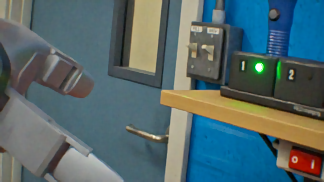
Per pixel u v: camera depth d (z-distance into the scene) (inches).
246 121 25.04
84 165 11.70
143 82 55.50
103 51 61.64
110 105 60.53
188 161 45.75
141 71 56.96
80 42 65.68
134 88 56.99
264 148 39.21
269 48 28.70
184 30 45.04
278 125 23.54
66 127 68.45
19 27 13.62
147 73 55.51
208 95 29.51
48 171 11.79
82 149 11.76
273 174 38.51
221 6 41.36
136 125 56.74
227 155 42.18
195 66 42.02
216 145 43.14
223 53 40.24
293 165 23.25
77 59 66.24
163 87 53.25
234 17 41.53
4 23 13.12
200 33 41.56
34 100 75.77
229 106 26.24
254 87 27.65
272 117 24.15
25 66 13.39
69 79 16.90
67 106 68.22
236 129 41.43
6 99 12.40
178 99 28.81
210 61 40.72
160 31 53.33
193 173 45.26
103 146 61.70
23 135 11.68
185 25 44.94
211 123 43.59
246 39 40.58
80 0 65.77
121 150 58.90
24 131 11.68
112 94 60.22
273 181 38.50
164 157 53.15
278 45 28.41
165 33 52.79
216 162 43.13
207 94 29.89
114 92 59.91
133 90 57.13
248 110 25.54
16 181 78.98
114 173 11.77
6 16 75.38
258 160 39.66
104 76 61.48
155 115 54.24
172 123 46.29
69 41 67.83
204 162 44.22
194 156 45.17
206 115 27.14
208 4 43.78
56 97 70.53
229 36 39.99
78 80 16.99
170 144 46.50
